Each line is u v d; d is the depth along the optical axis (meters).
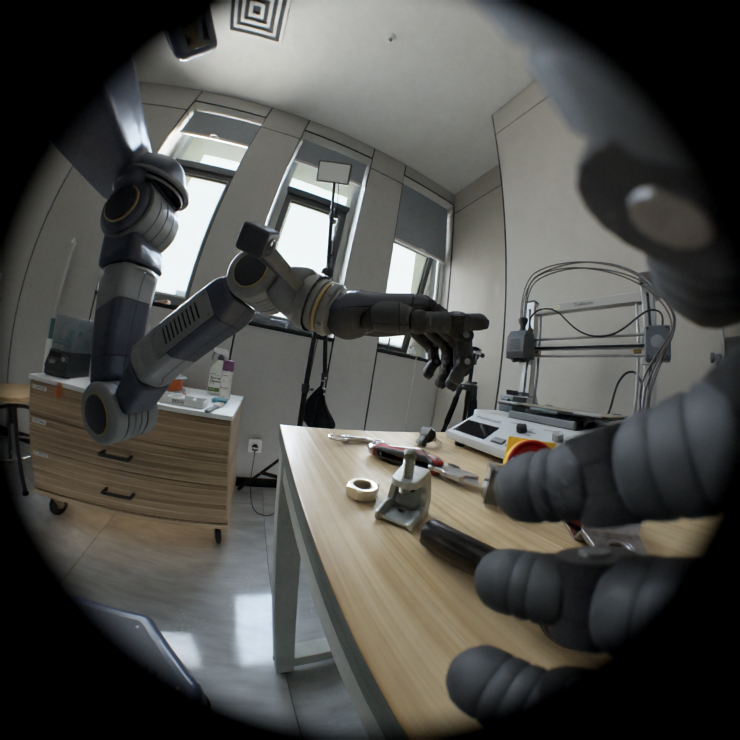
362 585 0.095
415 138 1.526
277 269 0.183
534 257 0.894
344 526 0.149
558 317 0.776
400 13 0.580
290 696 0.248
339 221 1.795
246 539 0.831
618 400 0.534
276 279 0.225
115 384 0.221
